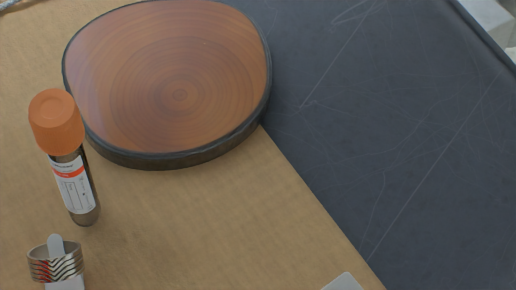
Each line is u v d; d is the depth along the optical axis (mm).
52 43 429
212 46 415
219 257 375
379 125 413
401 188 397
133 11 425
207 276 371
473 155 406
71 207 362
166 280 370
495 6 539
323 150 406
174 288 368
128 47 414
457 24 447
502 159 406
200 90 403
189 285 369
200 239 379
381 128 412
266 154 400
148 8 426
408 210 392
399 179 399
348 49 434
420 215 390
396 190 397
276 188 391
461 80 427
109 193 389
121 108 398
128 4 428
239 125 394
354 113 416
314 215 385
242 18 423
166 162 389
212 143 390
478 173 402
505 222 389
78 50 413
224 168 396
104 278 370
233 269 372
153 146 388
